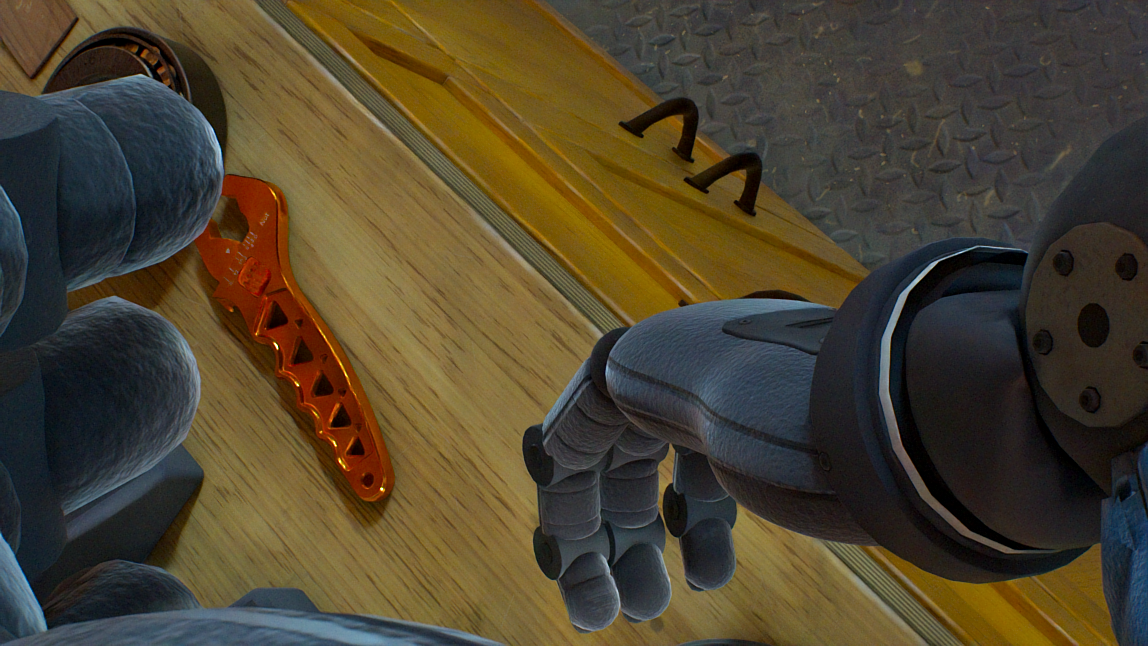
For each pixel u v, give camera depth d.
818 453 0.326
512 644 0.579
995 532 0.308
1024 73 1.436
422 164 0.624
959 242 0.324
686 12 1.607
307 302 0.638
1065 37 1.423
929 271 0.317
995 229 1.432
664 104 1.123
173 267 0.678
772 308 0.395
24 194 0.115
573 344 0.581
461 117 0.793
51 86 0.682
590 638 0.564
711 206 1.066
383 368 0.620
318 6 0.753
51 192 0.117
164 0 0.699
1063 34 1.424
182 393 0.143
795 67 1.544
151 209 0.125
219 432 0.655
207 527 0.652
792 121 1.538
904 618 0.513
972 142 1.452
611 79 1.416
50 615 0.141
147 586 0.145
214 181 0.131
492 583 0.586
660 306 0.717
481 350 0.600
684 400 0.370
